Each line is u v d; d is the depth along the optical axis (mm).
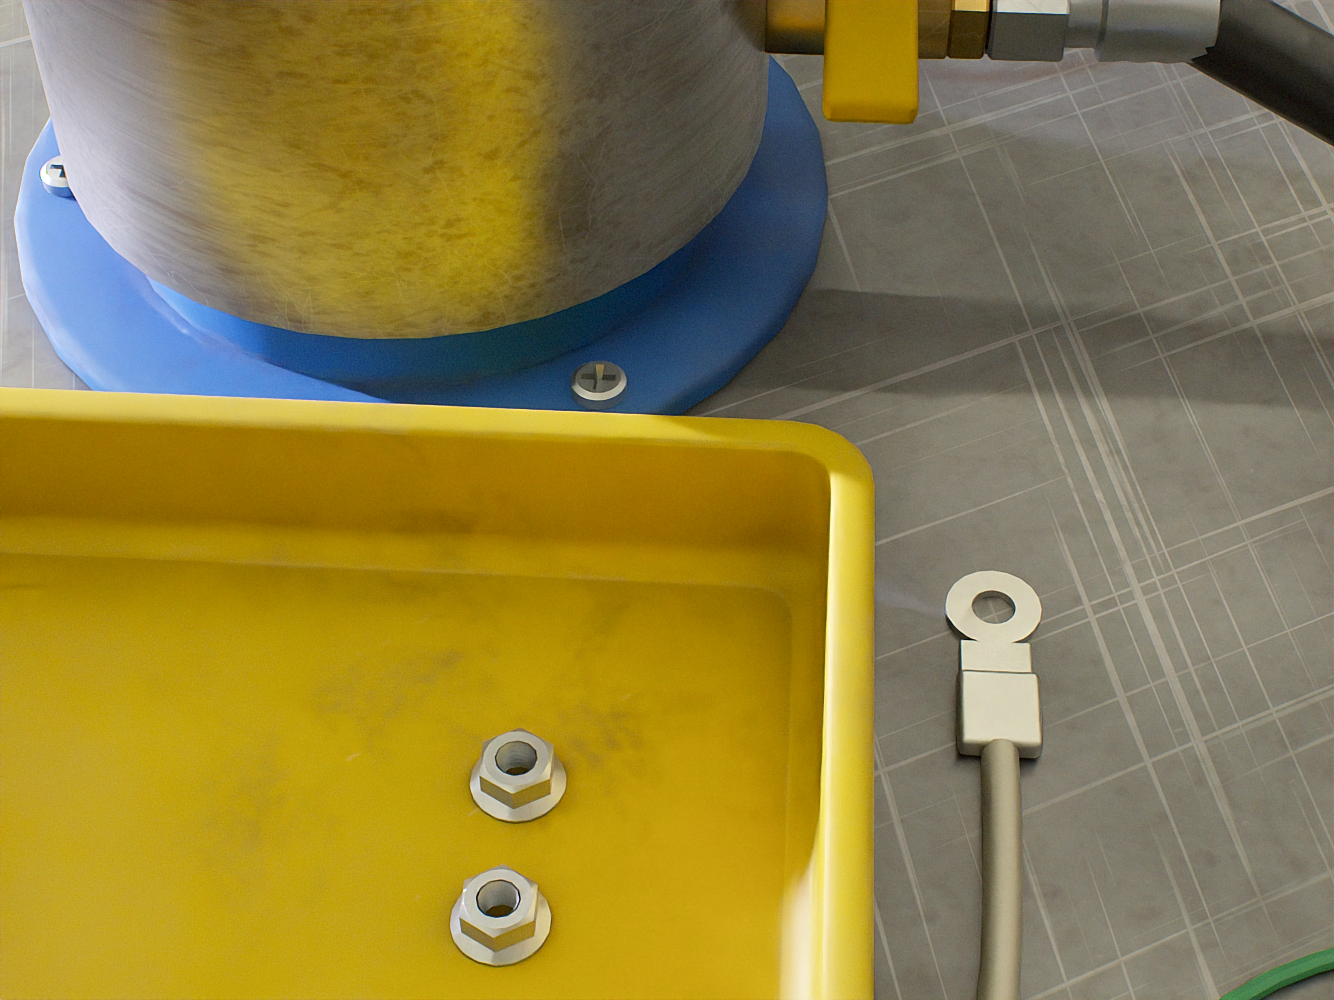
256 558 473
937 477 494
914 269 537
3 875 424
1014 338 522
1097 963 416
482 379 505
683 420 451
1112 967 416
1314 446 500
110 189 481
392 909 419
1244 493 491
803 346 521
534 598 466
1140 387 512
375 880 423
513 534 470
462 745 442
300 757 441
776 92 570
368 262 463
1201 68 503
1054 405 508
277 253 465
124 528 474
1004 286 533
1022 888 423
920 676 459
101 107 461
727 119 489
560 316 501
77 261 530
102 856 426
